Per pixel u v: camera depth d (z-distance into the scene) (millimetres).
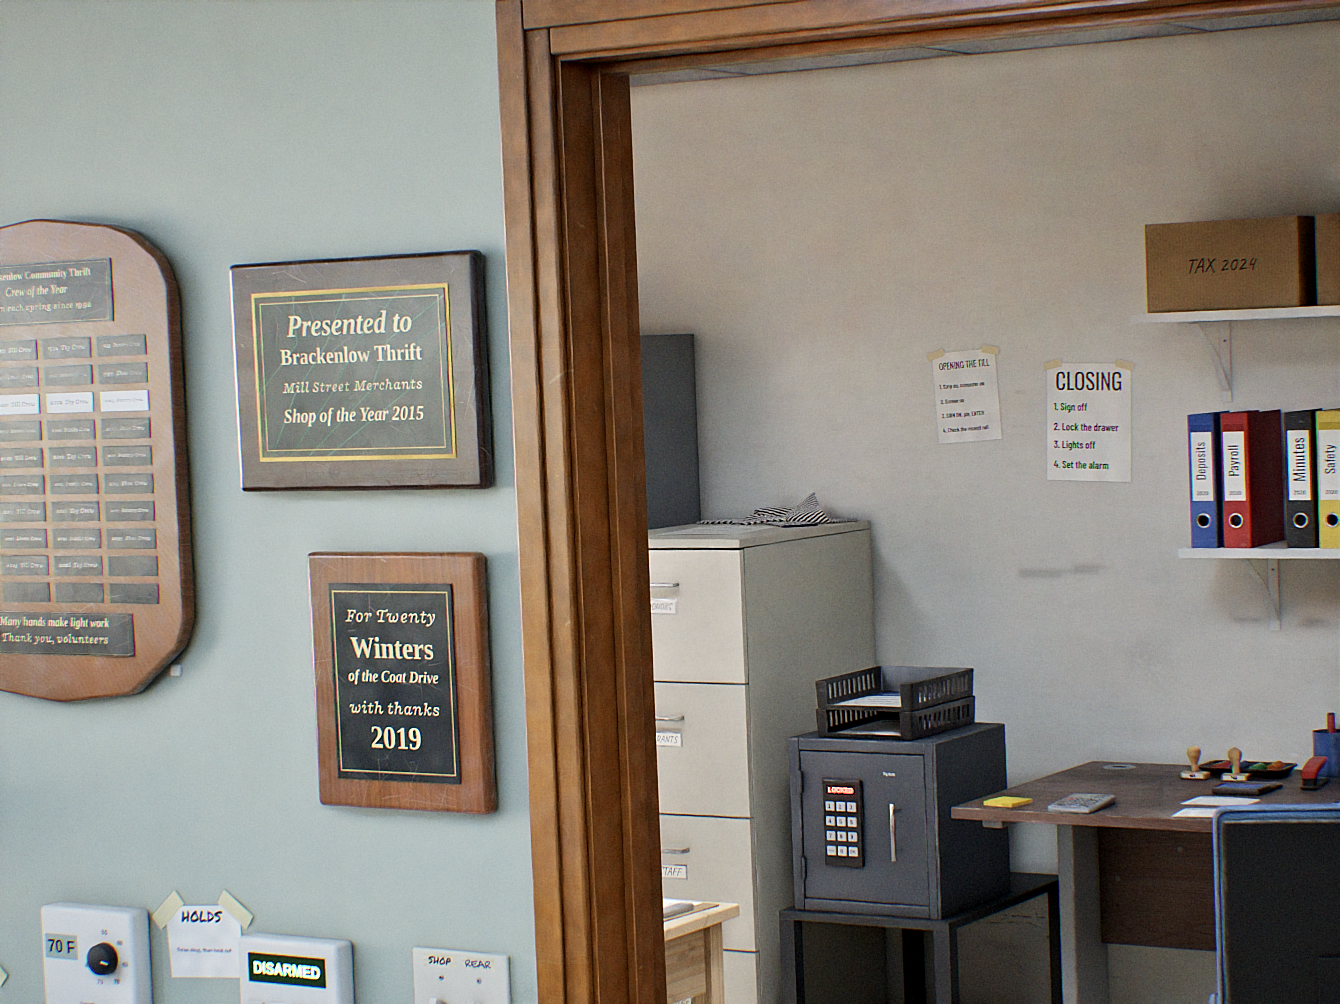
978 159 7382
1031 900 7436
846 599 7489
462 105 2944
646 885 2978
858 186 7560
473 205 2944
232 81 3093
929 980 7600
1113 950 7329
